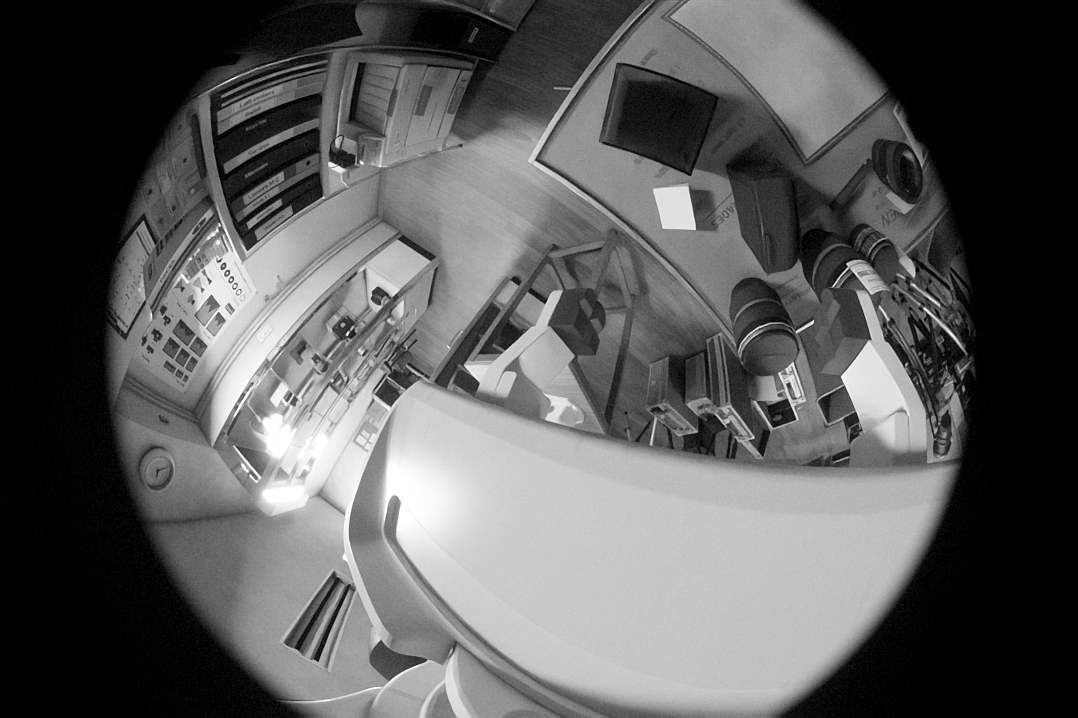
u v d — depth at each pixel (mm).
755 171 118
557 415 713
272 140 198
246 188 218
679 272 291
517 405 72
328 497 2366
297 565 743
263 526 768
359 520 57
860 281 84
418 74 395
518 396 72
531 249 1388
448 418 65
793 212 113
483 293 1811
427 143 757
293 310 1006
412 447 68
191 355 354
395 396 3564
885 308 457
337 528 1841
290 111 181
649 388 1575
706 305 301
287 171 308
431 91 505
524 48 531
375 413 3162
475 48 459
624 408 2281
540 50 530
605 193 249
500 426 55
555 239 1286
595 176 238
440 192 1258
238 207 218
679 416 1424
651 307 1376
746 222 170
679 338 1451
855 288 92
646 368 1770
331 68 168
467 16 288
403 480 62
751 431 1071
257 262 675
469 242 1494
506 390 70
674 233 251
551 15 368
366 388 2780
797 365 1129
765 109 93
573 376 626
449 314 2172
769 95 77
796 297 218
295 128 237
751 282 228
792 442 1667
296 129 242
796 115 73
